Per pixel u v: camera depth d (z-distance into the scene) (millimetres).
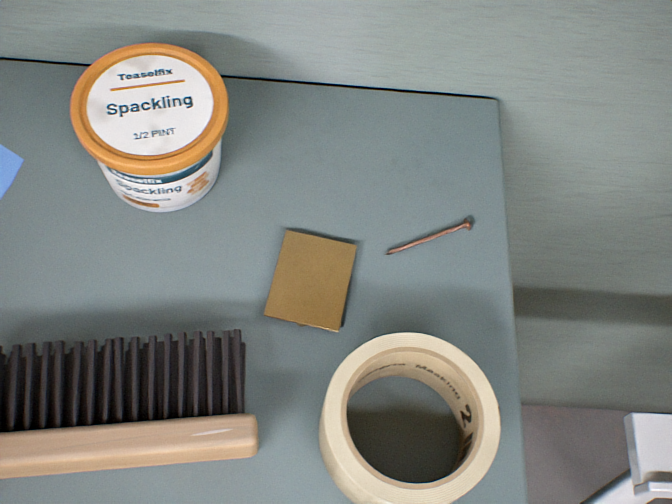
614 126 630
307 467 460
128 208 527
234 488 452
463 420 465
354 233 532
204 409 448
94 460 421
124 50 495
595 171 692
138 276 505
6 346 478
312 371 487
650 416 639
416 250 530
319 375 486
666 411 1391
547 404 1379
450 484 415
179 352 451
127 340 486
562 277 896
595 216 765
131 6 528
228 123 564
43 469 429
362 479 413
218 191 538
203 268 512
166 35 553
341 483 441
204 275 509
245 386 479
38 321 487
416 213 543
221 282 508
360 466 415
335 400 430
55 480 446
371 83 593
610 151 663
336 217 537
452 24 532
